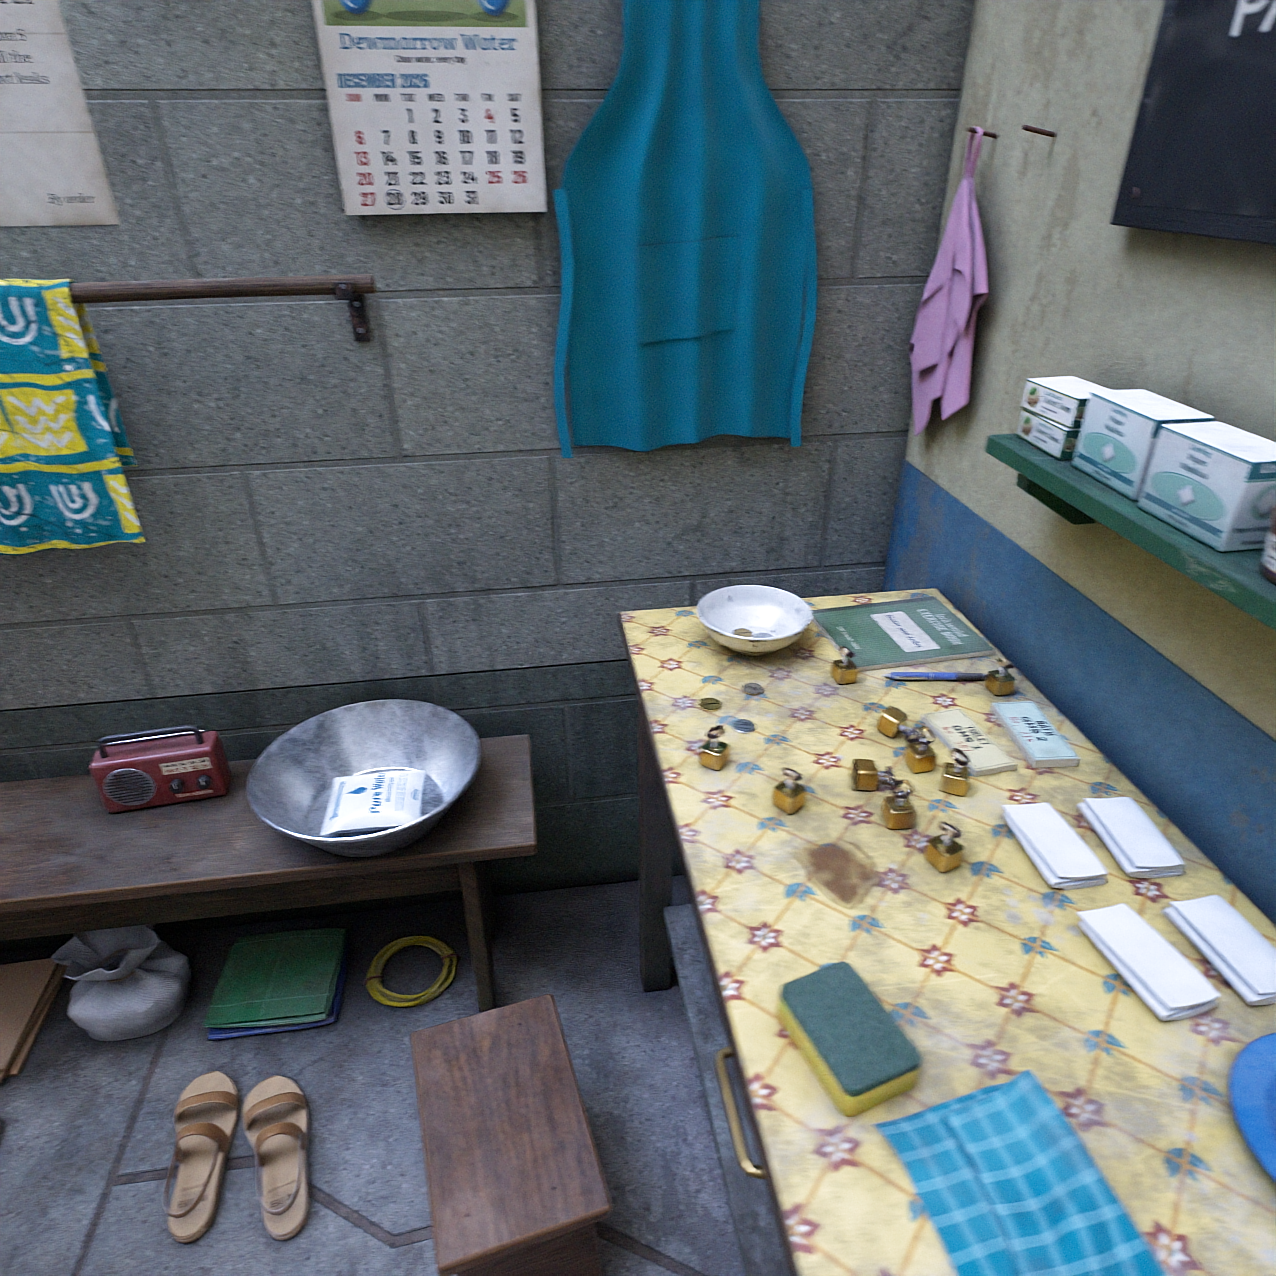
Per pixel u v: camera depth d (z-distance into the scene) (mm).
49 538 1193
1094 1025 658
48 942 1661
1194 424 721
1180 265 805
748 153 1129
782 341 1272
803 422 1361
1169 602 852
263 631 1404
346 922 1718
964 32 1127
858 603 1266
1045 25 972
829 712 1024
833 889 780
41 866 1269
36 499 1163
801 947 724
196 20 1007
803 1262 520
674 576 1464
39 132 1037
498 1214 1007
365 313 1185
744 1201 1054
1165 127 778
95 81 1022
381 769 1456
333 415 1251
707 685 1077
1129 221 832
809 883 787
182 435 1235
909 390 1360
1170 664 855
